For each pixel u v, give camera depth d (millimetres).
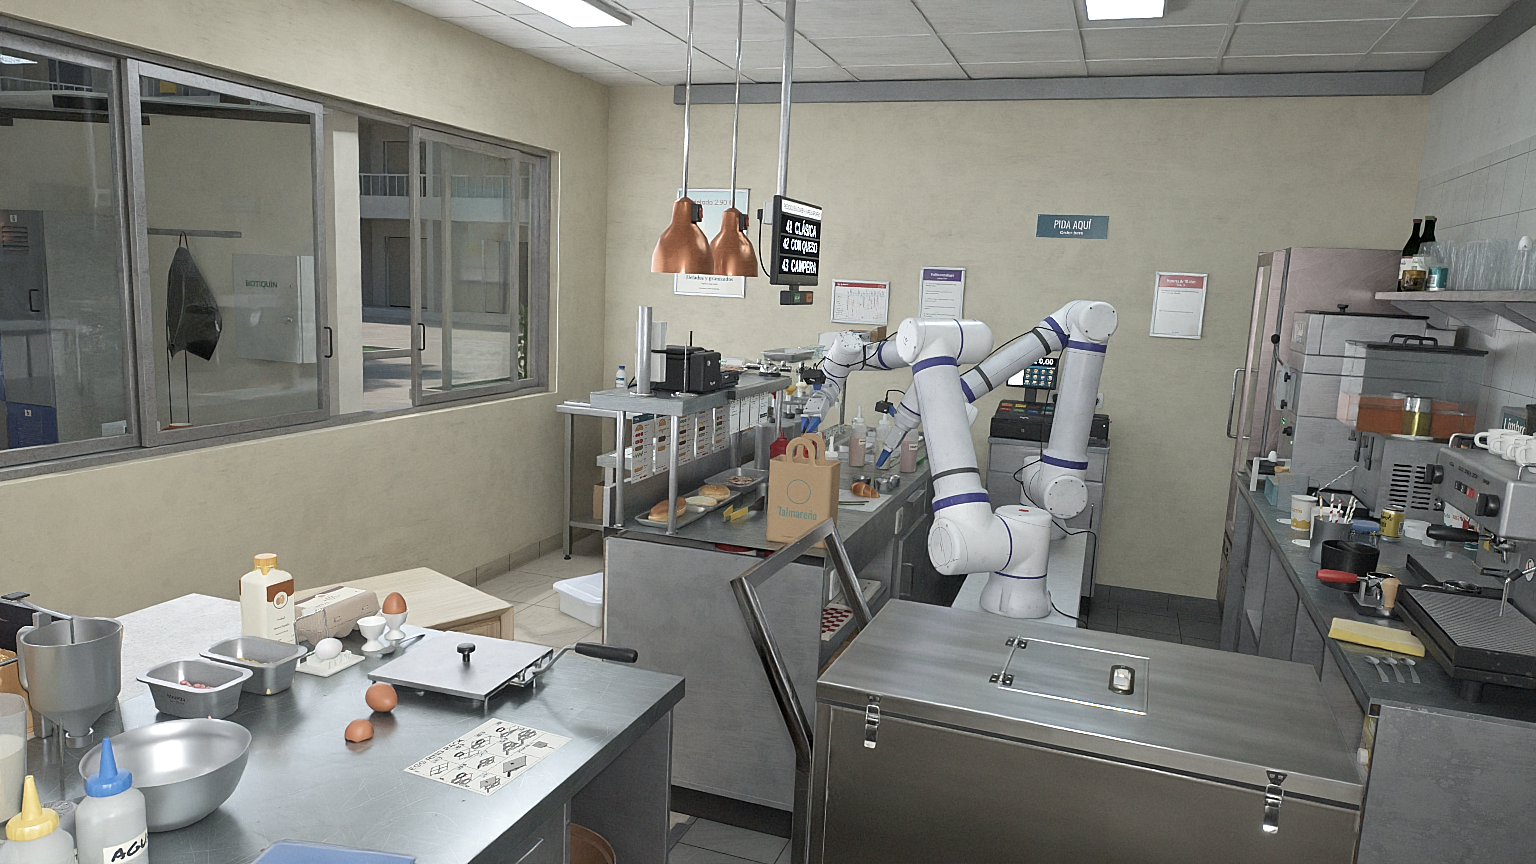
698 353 3059
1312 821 1605
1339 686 2507
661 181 6037
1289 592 3474
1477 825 1952
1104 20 3971
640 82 5885
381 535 4553
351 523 4365
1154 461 5320
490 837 1354
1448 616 2165
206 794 1315
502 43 5027
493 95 5009
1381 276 4292
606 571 3054
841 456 4487
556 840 1553
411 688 1796
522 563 5672
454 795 1456
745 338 5996
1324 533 2970
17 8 2886
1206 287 5111
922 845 1851
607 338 6304
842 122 5625
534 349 5771
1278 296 4460
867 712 1850
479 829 1372
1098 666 2021
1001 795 1784
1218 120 4999
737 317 5994
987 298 5492
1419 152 4736
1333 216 4889
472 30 4778
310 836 1336
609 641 3085
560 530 6038
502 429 5366
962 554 2692
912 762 1836
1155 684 1941
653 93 5977
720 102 5794
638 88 6004
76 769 1479
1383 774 1996
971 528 2722
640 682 1889
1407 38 4138
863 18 4228
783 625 2881
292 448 4010
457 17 4528
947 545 2727
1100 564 5486
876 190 5614
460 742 1617
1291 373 4133
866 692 1850
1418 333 3858
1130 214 5193
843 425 5128
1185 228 5116
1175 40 4346
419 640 2046
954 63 4968
